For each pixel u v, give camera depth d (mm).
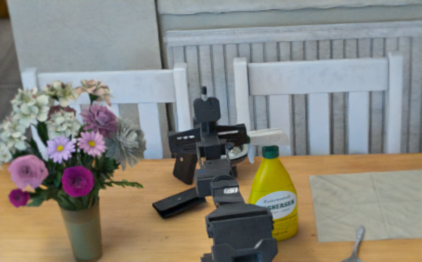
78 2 2722
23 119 1743
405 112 2782
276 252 1396
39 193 1838
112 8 2728
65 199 1841
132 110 2899
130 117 2912
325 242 1958
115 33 2769
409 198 2093
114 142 1822
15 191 1765
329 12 2740
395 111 2303
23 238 2046
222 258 1389
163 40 2692
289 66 2268
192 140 1782
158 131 2353
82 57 2813
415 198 2091
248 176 2235
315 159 2290
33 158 1746
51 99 1860
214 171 1633
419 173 2192
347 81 2283
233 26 2775
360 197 2112
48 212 2141
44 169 1744
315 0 2712
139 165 2320
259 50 2698
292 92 2302
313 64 2263
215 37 2682
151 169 2298
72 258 1963
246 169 2267
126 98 2312
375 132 2820
